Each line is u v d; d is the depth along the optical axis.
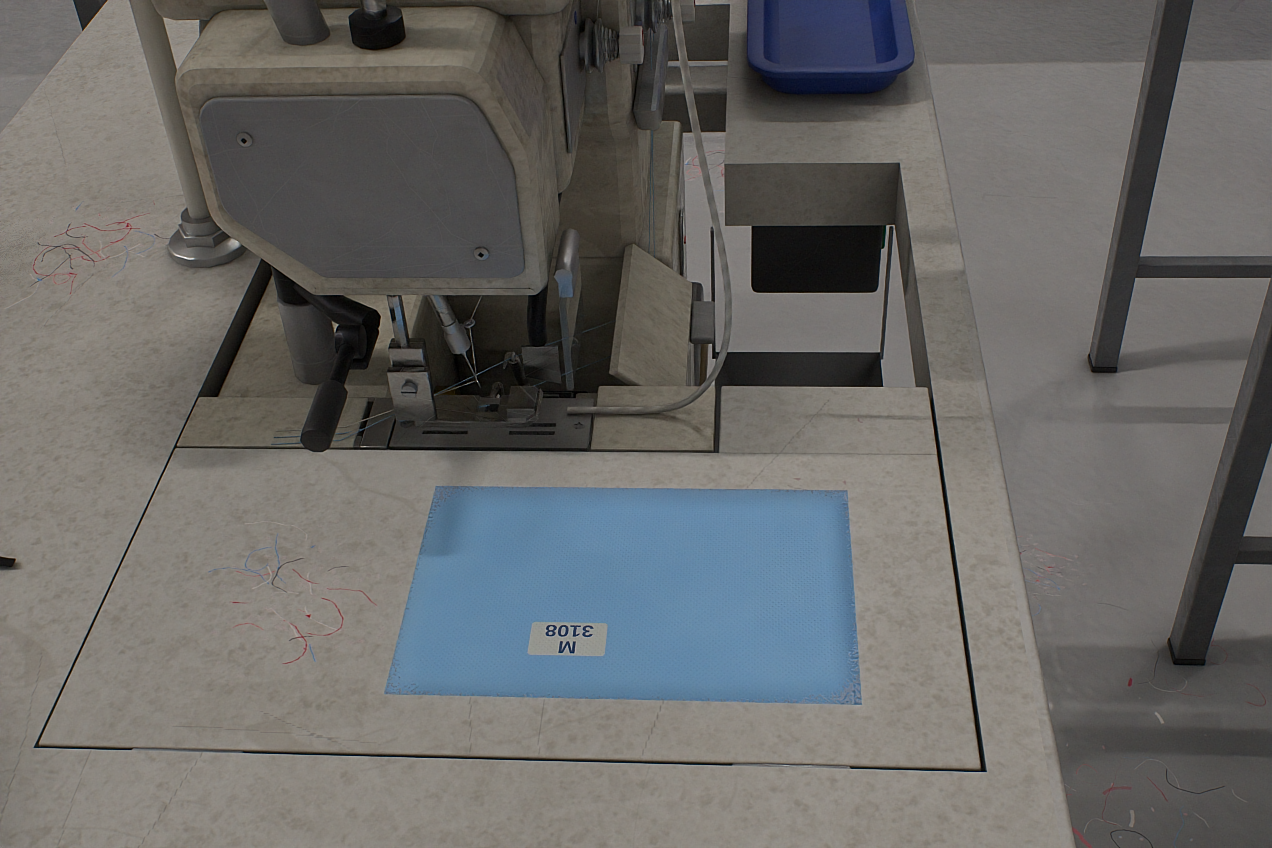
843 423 0.629
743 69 0.886
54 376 0.680
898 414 0.632
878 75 0.831
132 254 0.758
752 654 0.531
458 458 0.623
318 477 0.617
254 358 0.691
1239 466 1.312
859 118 0.833
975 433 0.620
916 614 0.543
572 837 0.476
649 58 0.708
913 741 0.499
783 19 0.925
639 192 0.728
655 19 0.680
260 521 0.598
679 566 0.567
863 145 0.809
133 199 0.800
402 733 0.512
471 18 0.542
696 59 0.984
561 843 0.475
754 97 0.858
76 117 0.877
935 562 0.563
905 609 0.545
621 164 0.709
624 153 0.706
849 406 0.637
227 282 0.734
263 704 0.525
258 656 0.542
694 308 0.743
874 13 0.923
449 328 0.618
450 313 0.615
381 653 0.540
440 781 0.495
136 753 0.510
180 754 0.509
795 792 0.485
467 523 0.591
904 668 0.524
